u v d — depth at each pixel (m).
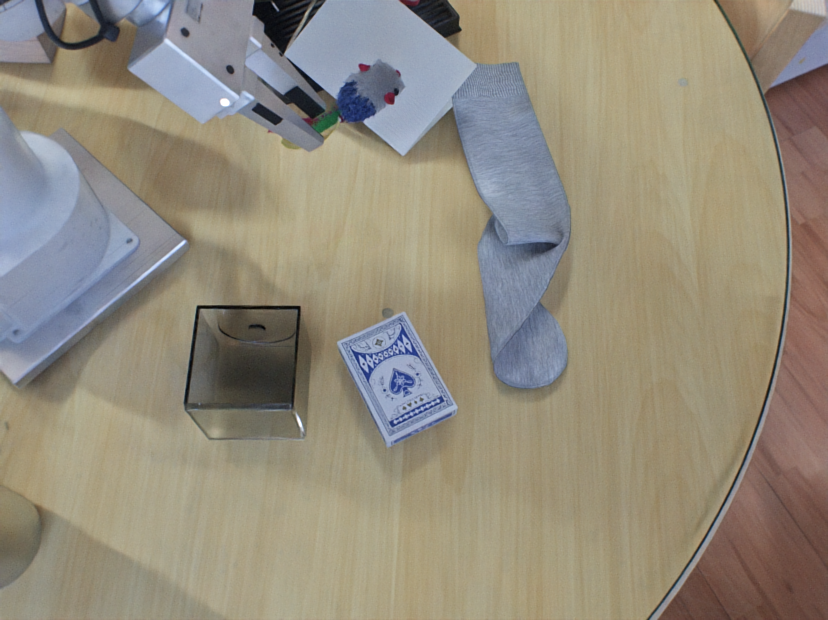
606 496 0.592
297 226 0.693
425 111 0.712
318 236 0.689
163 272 0.673
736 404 0.624
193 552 0.574
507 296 0.640
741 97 0.758
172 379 0.631
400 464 0.602
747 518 1.324
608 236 0.690
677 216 0.700
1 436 0.610
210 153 0.727
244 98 0.531
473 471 0.600
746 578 1.283
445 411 0.596
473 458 0.605
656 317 0.657
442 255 0.681
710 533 0.581
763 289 0.668
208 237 0.688
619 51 0.782
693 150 0.731
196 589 0.563
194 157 0.725
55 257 0.592
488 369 0.636
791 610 1.262
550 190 0.696
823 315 1.488
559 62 0.776
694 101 0.756
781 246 0.687
